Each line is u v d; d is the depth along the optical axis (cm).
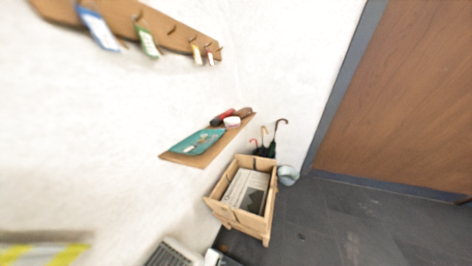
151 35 24.1
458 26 38.2
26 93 15.1
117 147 24.2
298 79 64.3
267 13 51.6
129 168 26.6
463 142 57.4
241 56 66.7
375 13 41.4
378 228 73.0
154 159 31.7
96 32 17.2
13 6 13.7
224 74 59.5
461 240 64.4
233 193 60.1
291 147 99.7
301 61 58.6
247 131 105.6
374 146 74.1
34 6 14.0
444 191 77.5
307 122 79.3
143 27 23.9
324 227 76.4
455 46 40.8
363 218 78.7
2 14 13.3
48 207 17.6
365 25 43.8
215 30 48.3
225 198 58.0
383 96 56.5
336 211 84.5
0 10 13.2
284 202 94.6
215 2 46.1
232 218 51.9
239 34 60.2
